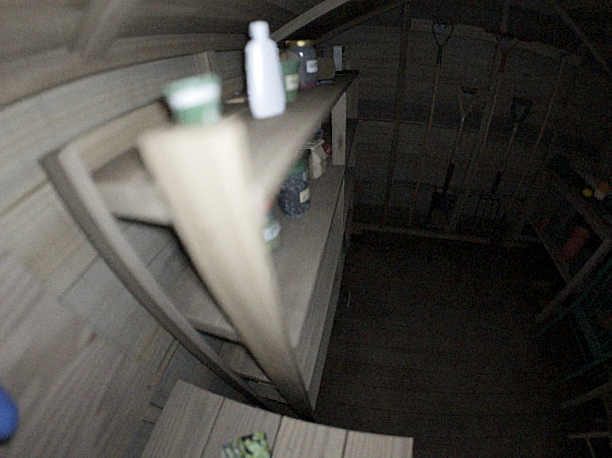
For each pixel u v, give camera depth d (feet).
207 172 0.468
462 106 4.019
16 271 0.530
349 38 3.937
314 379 2.867
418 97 4.486
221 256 0.652
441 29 3.336
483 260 5.791
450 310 4.792
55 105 0.677
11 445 0.366
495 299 4.830
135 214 0.746
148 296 1.076
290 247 1.715
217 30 1.532
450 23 3.096
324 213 2.003
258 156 0.708
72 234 0.872
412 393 3.592
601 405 2.393
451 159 4.781
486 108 4.080
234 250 0.618
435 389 3.579
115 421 0.907
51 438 0.540
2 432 0.273
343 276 5.781
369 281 5.611
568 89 3.167
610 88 2.725
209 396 1.426
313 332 2.275
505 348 3.901
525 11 2.659
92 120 0.880
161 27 1.020
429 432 3.032
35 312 0.596
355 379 3.909
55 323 0.678
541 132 3.782
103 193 0.719
